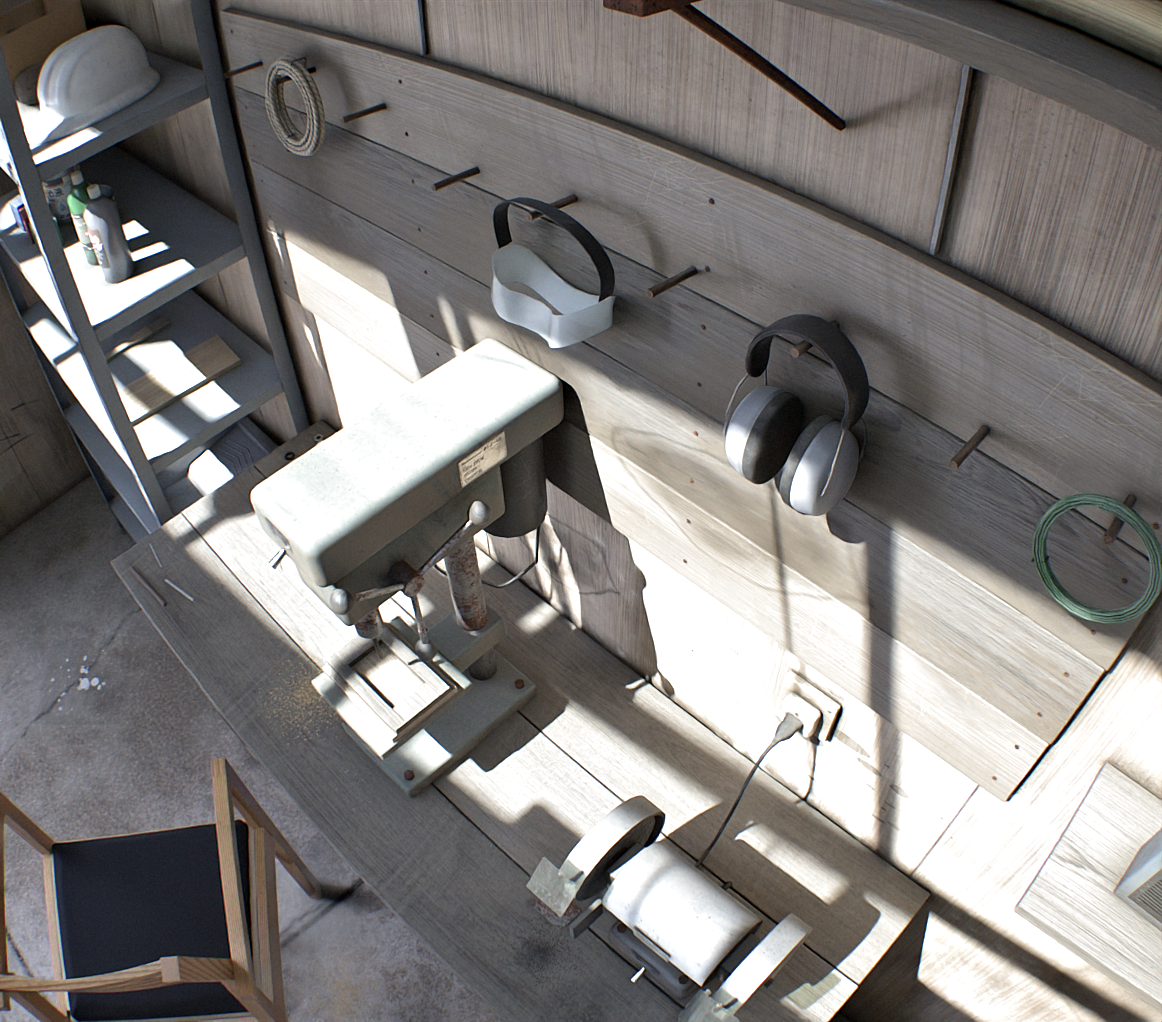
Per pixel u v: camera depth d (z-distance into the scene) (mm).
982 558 822
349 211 1330
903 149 670
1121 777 829
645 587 1359
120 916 1510
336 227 1387
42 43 1517
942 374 746
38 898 1942
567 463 1279
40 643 2490
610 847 1100
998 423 728
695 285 906
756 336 813
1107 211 568
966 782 1052
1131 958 696
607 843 1103
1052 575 716
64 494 2911
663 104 820
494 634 1402
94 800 2152
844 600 1010
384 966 1902
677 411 1042
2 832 1434
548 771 1410
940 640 927
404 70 1033
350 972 1888
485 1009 1838
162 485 2174
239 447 2212
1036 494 735
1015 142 593
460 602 1337
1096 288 611
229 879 1402
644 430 1107
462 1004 1845
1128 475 652
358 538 1006
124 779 2201
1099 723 834
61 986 1044
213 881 1578
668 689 1491
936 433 786
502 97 942
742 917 1068
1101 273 600
